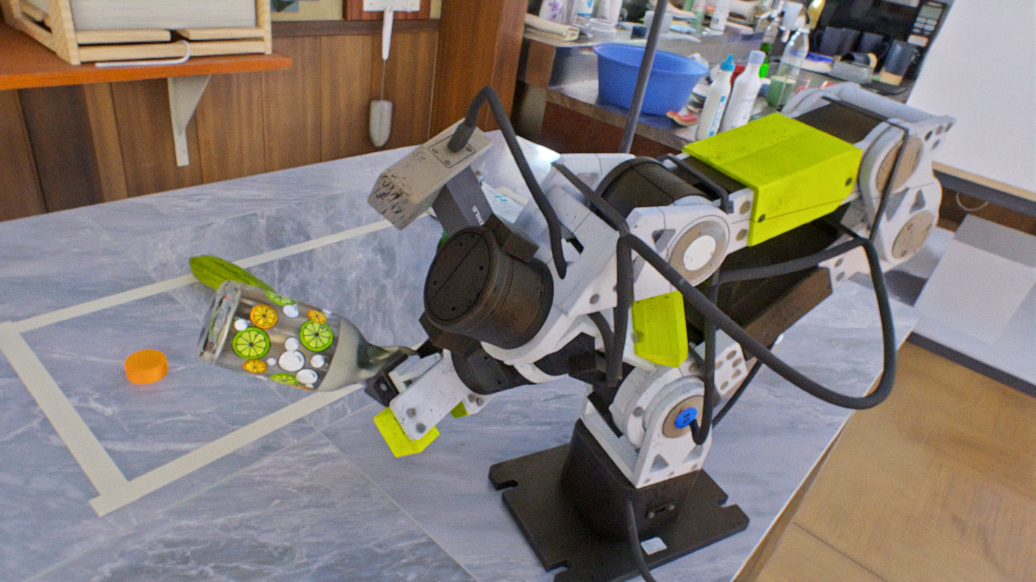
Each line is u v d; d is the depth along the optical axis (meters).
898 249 0.441
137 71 0.996
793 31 3.031
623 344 0.327
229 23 1.117
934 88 1.994
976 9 1.872
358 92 1.715
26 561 0.417
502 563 0.471
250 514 0.473
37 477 0.471
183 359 0.601
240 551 0.447
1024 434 2.238
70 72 0.930
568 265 0.356
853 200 0.435
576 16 1.954
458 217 0.372
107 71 0.965
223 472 0.500
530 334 0.345
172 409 0.547
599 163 0.380
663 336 0.377
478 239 0.332
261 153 1.580
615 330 0.323
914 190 0.413
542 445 0.579
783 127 0.404
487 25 1.708
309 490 0.499
